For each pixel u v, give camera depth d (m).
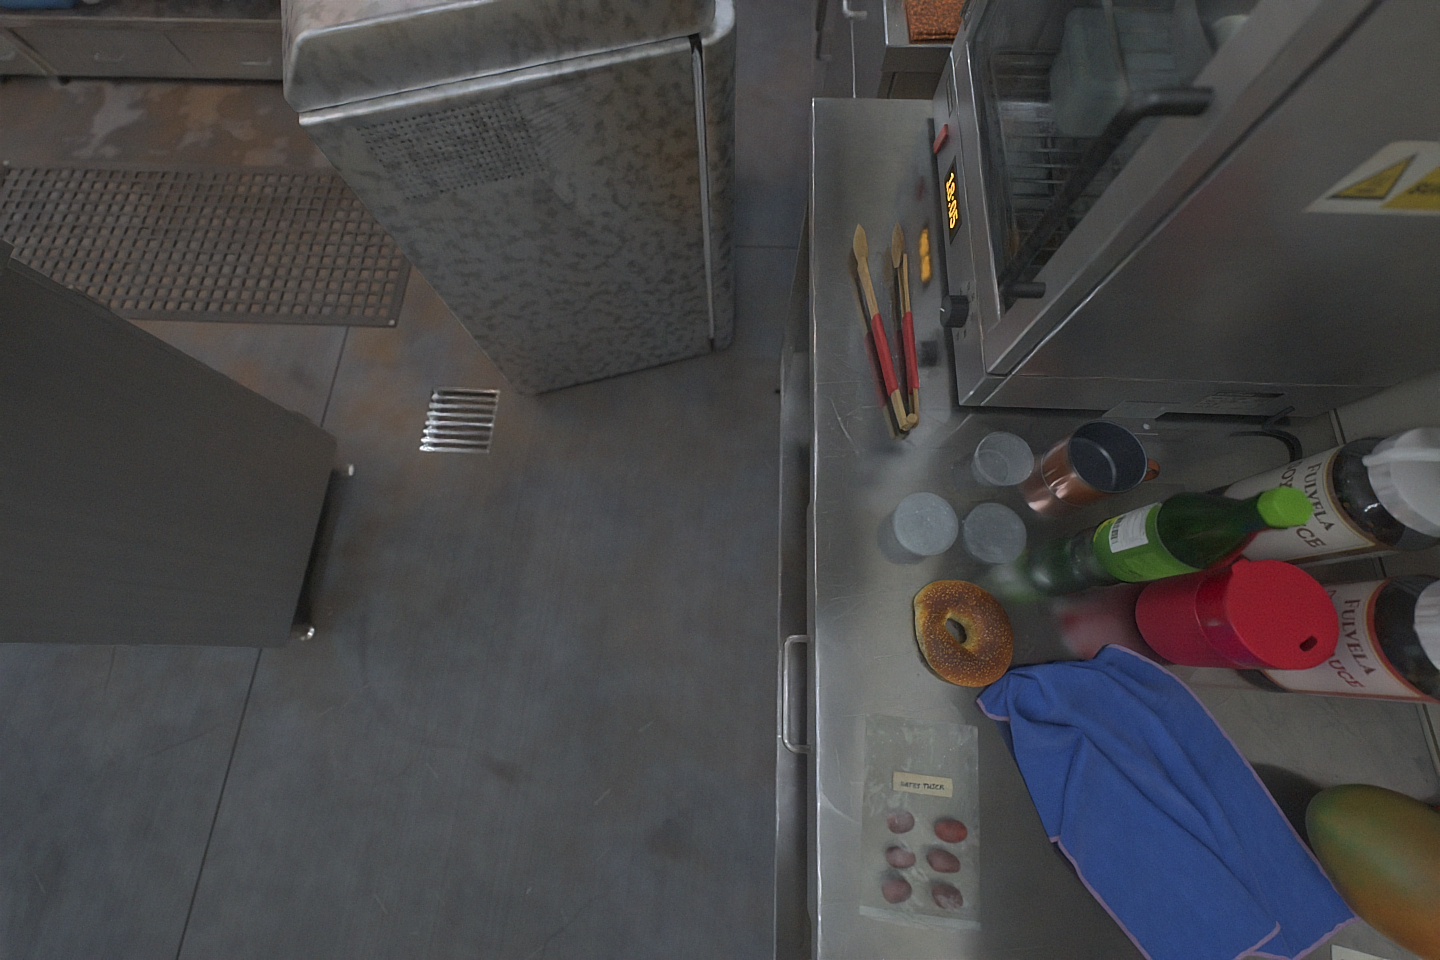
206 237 1.776
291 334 1.674
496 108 0.817
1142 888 0.503
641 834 1.278
